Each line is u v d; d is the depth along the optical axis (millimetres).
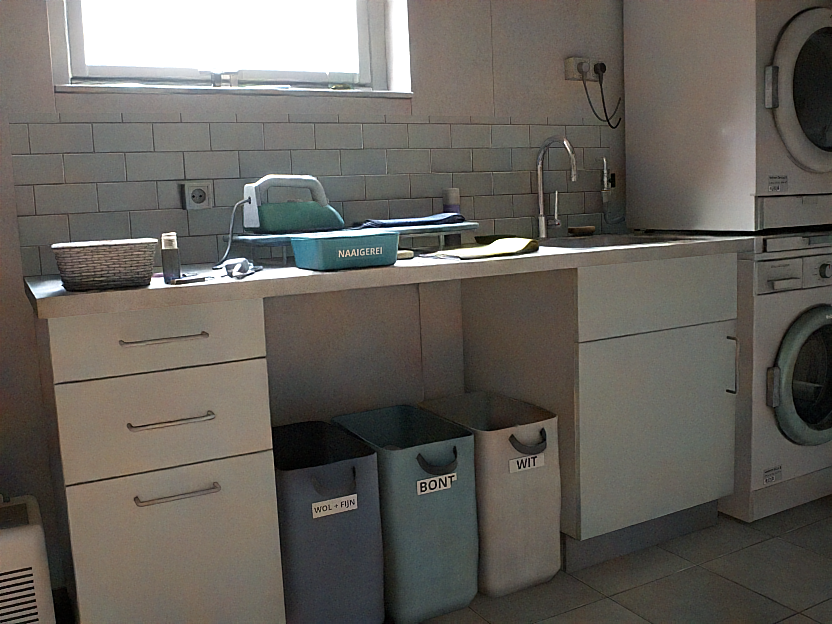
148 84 2221
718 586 2116
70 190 2010
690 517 2447
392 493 1930
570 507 2185
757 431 2442
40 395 2027
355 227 2248
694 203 2547
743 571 2192
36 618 1497
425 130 2467
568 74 2685
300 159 2288
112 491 1571
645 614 1994
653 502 2277
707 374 2331
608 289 2121
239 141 2201
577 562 2246
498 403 2407
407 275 1792
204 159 2161
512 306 2337
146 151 2088
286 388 2340
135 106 2070
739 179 2383
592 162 2785
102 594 1579
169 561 1638
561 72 2695
